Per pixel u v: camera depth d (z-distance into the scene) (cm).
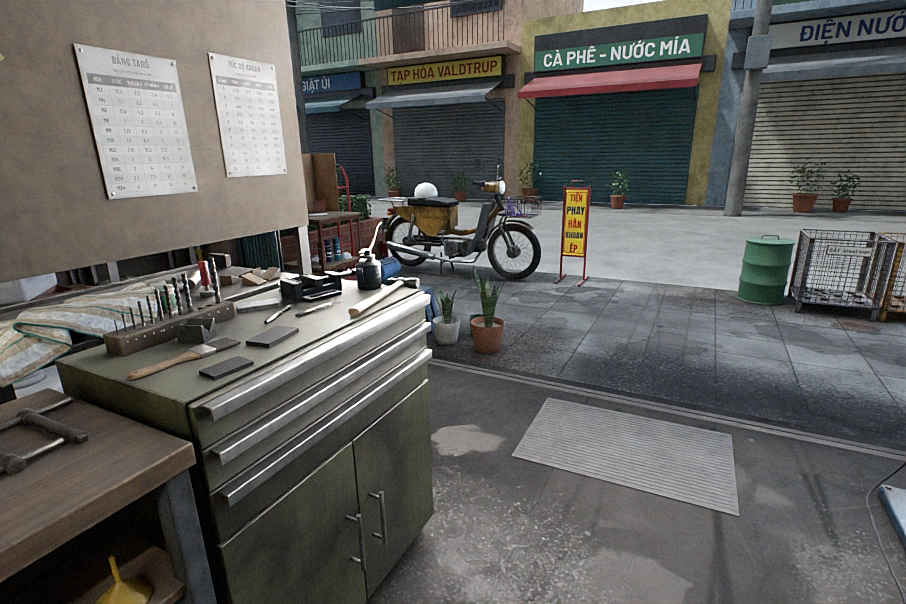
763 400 245.1
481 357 302.9
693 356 298.5
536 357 301.4
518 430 222.9
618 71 1063.0
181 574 80.5
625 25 1034.6
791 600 136.9
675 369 281.4
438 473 194.1
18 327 97.9
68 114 94.3
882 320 349.5
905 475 187.6
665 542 157.9
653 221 861.0
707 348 310.0
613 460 199.3
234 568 89.9
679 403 243.8
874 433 215.3
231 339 103.8
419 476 152.0
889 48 853.5
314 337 106.0
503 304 407.2
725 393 252.8
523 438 216.0
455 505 176.3
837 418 227.7
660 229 774.2
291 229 472.1
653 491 181.0
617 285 457.6
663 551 154.4
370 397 118.5
